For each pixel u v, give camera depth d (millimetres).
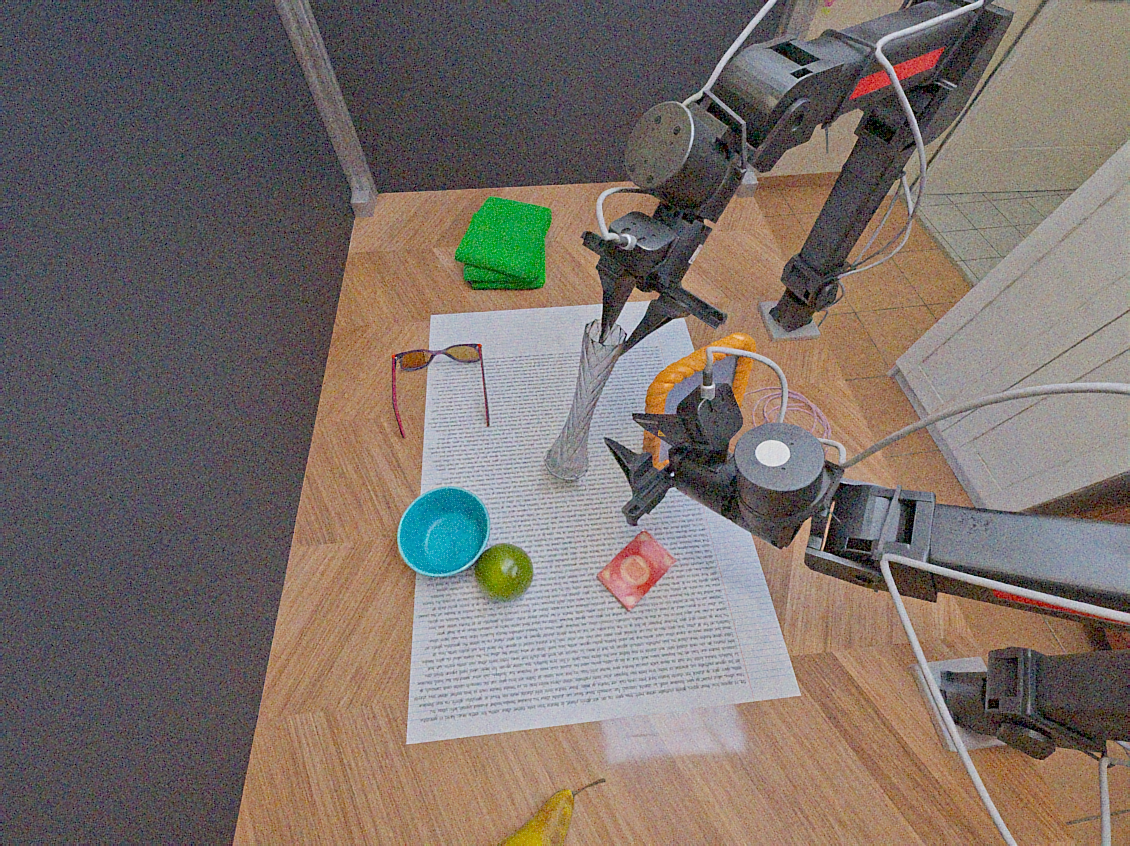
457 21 765
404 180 990
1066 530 282
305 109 772
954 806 492
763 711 534
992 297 1350
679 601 592
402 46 787
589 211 990
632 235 370
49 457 322
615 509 653
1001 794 498
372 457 690
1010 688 435
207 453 477
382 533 632
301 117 755
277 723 521
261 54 647
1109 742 1203
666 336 816
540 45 806
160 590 406
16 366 306
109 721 350
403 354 725
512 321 828
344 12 741
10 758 285
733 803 491
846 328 1914
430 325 821
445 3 744
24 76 326
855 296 2008
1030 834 482
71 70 362
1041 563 278
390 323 823
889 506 346
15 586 295
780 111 358
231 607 494
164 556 413
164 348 432
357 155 897
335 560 613
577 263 908
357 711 528
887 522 330
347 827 477
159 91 452
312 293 743
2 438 295
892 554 314
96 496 354
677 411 390
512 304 850
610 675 549
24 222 318
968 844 477
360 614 580
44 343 325
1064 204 1152
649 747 515
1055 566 274
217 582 477
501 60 819
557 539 631
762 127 363
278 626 571
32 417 313
